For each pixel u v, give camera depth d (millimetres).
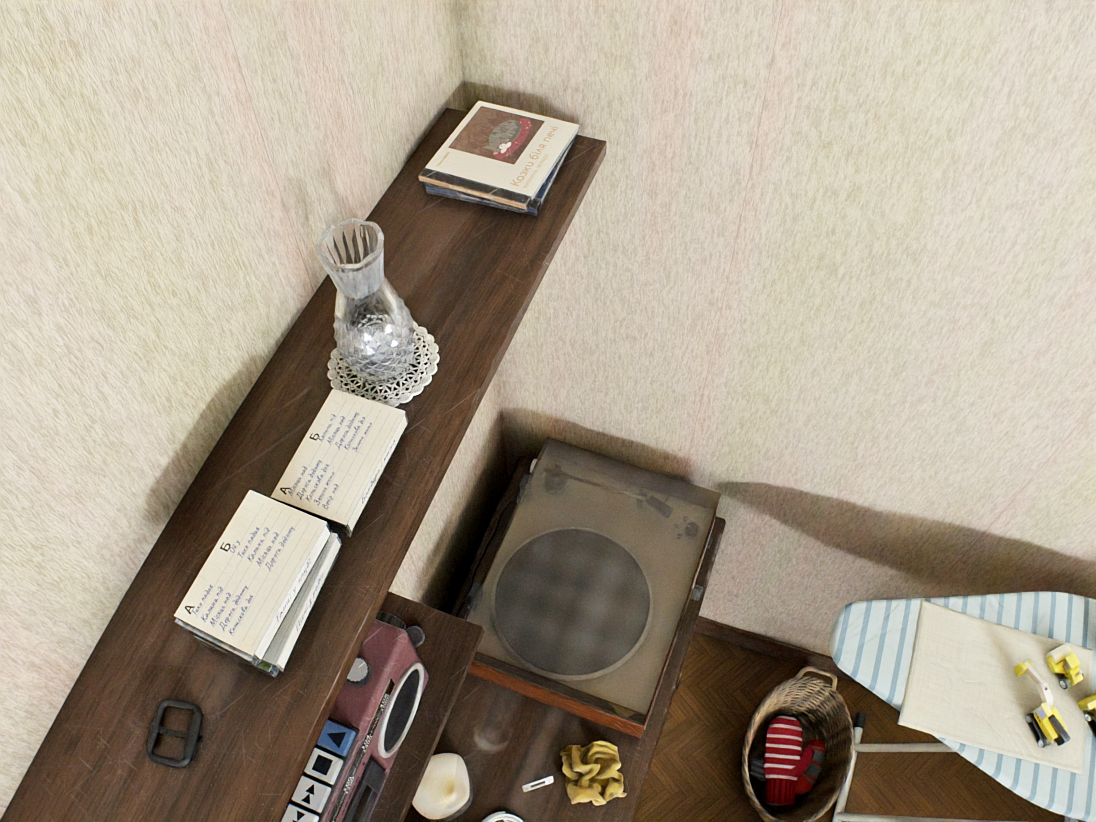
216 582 572
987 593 1482
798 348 1157
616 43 874
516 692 1382
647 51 868
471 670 1361
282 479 657
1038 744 1067
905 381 1126
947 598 1203
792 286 1069
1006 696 1112
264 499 608
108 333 546
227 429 724
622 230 1102
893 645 1165
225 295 669
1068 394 1020
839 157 885
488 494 1681
